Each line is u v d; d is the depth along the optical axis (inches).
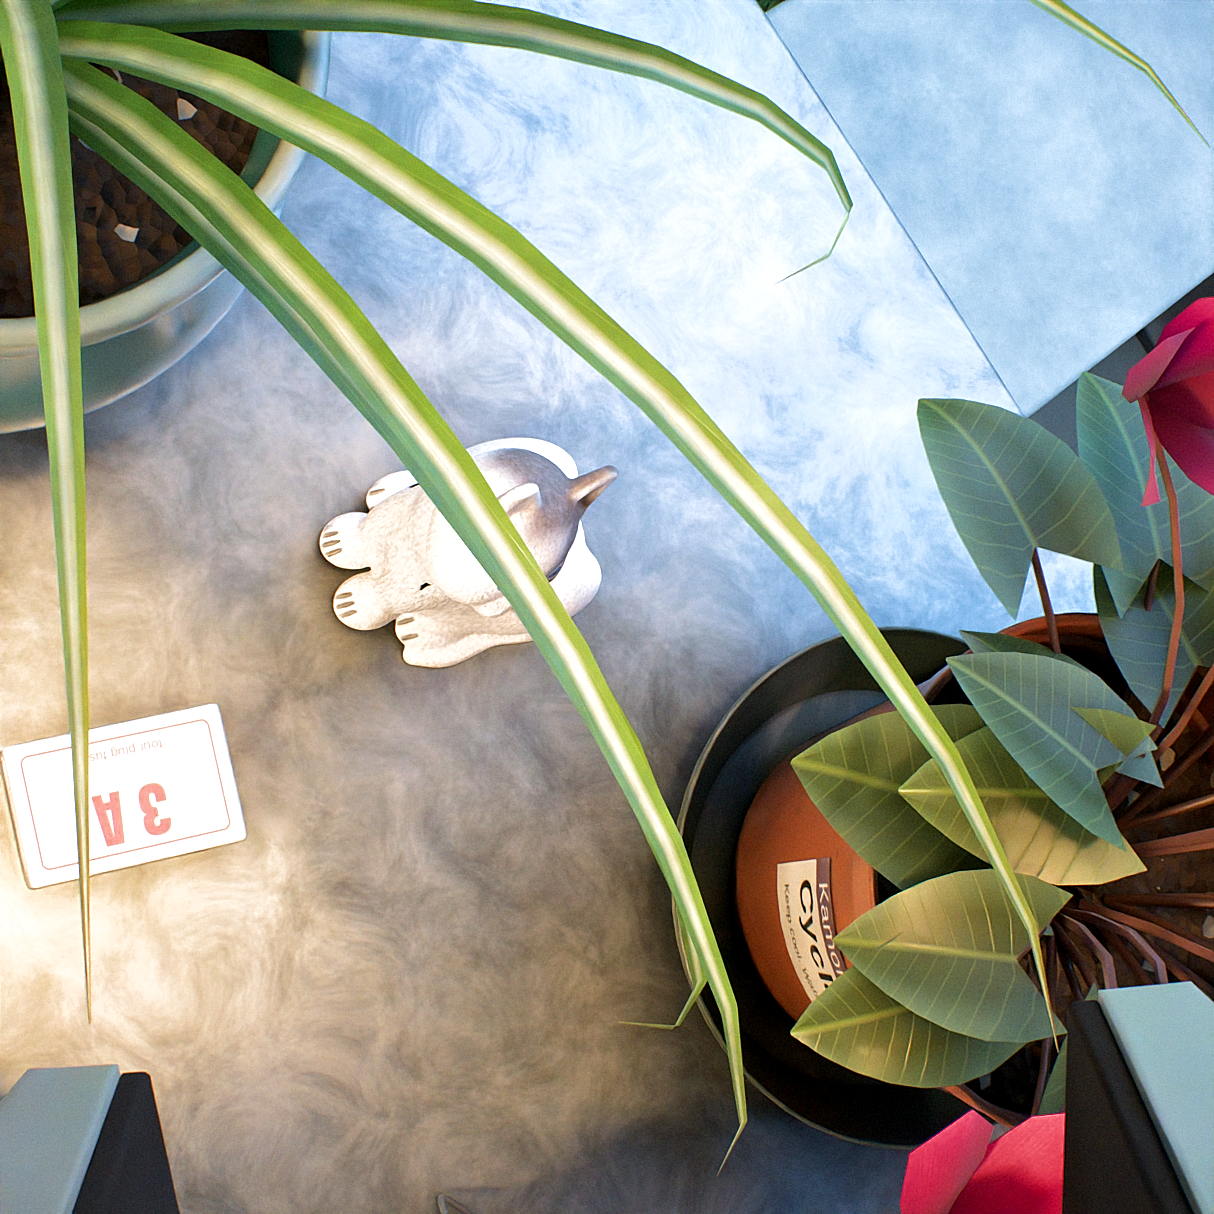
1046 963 15.95
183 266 13.74
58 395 7.34
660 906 18.97
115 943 16.99
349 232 18.84
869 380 20.78
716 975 11.30
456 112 19.46
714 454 9.86
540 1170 18.11
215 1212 16.94
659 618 19.44
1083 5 43.78
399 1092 17.73
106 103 12.61
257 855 17.59
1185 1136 4.08
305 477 18.30
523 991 18.32
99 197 14.28
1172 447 13.73
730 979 19.06
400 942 17.95
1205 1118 4.14
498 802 18.52
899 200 41.00
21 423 15.00
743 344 20.28
